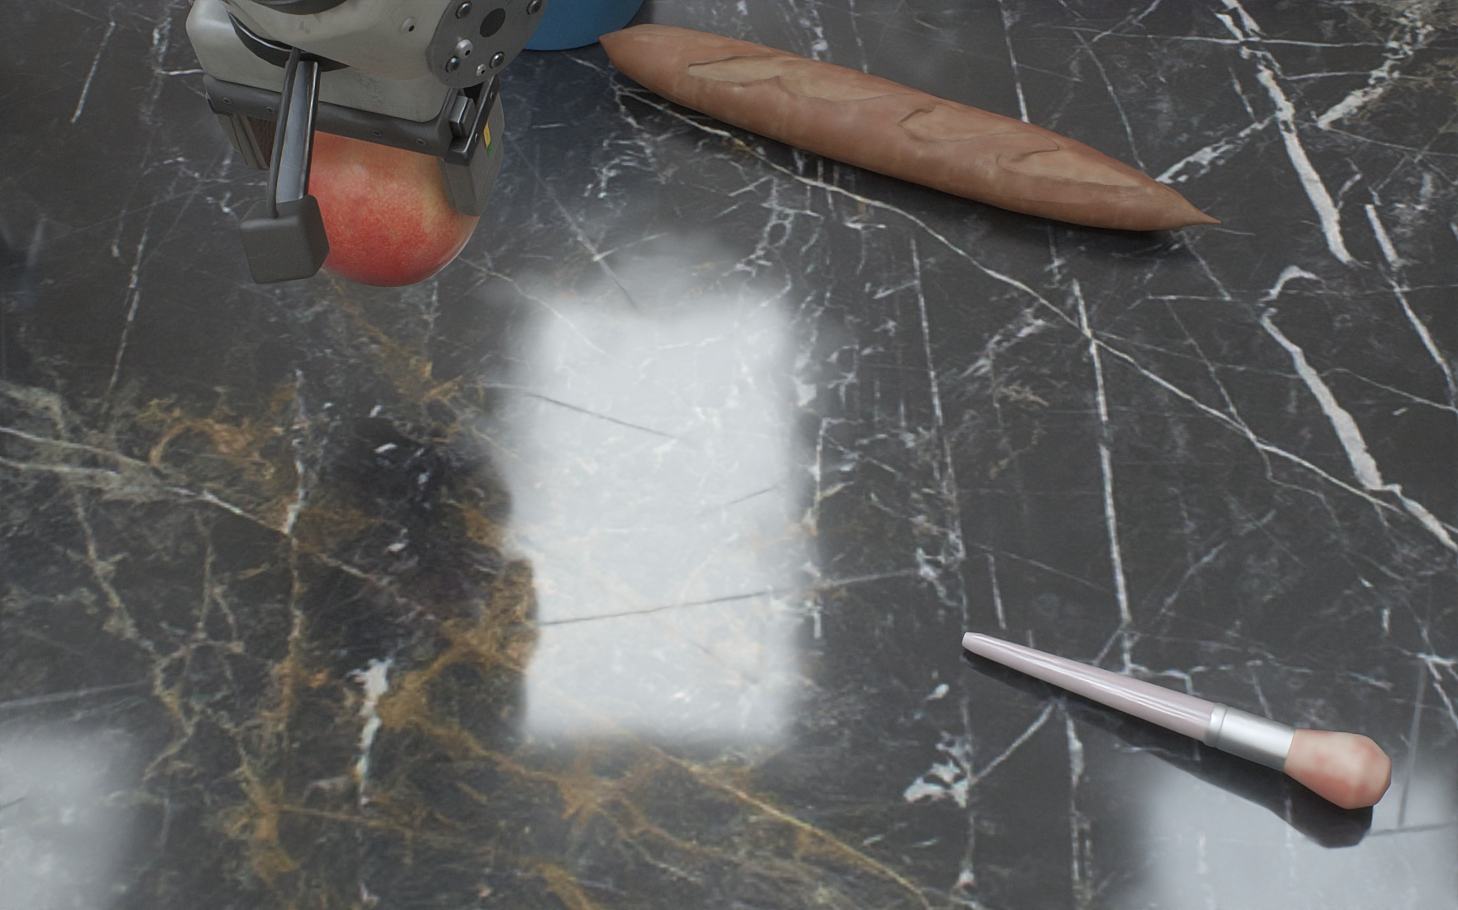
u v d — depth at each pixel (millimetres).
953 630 876
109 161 1063
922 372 979
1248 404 972
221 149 1072
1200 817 818
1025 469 940
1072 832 811
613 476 929
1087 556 906
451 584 885
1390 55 1159
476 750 828
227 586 880
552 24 1122
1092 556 906
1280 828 816
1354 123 1117
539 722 838
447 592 882
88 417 943
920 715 846
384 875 789
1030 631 877
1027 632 877
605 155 1079
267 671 851
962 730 842
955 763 831
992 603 887
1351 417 968
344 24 619
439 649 861
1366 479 942
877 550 905
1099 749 838
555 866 794
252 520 905
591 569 892
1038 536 913
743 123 1081
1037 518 920
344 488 919
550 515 912
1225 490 935
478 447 938
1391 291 1028
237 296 999
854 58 1141
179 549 893
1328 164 1093
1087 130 1105
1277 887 798
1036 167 1039
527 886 788
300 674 850
